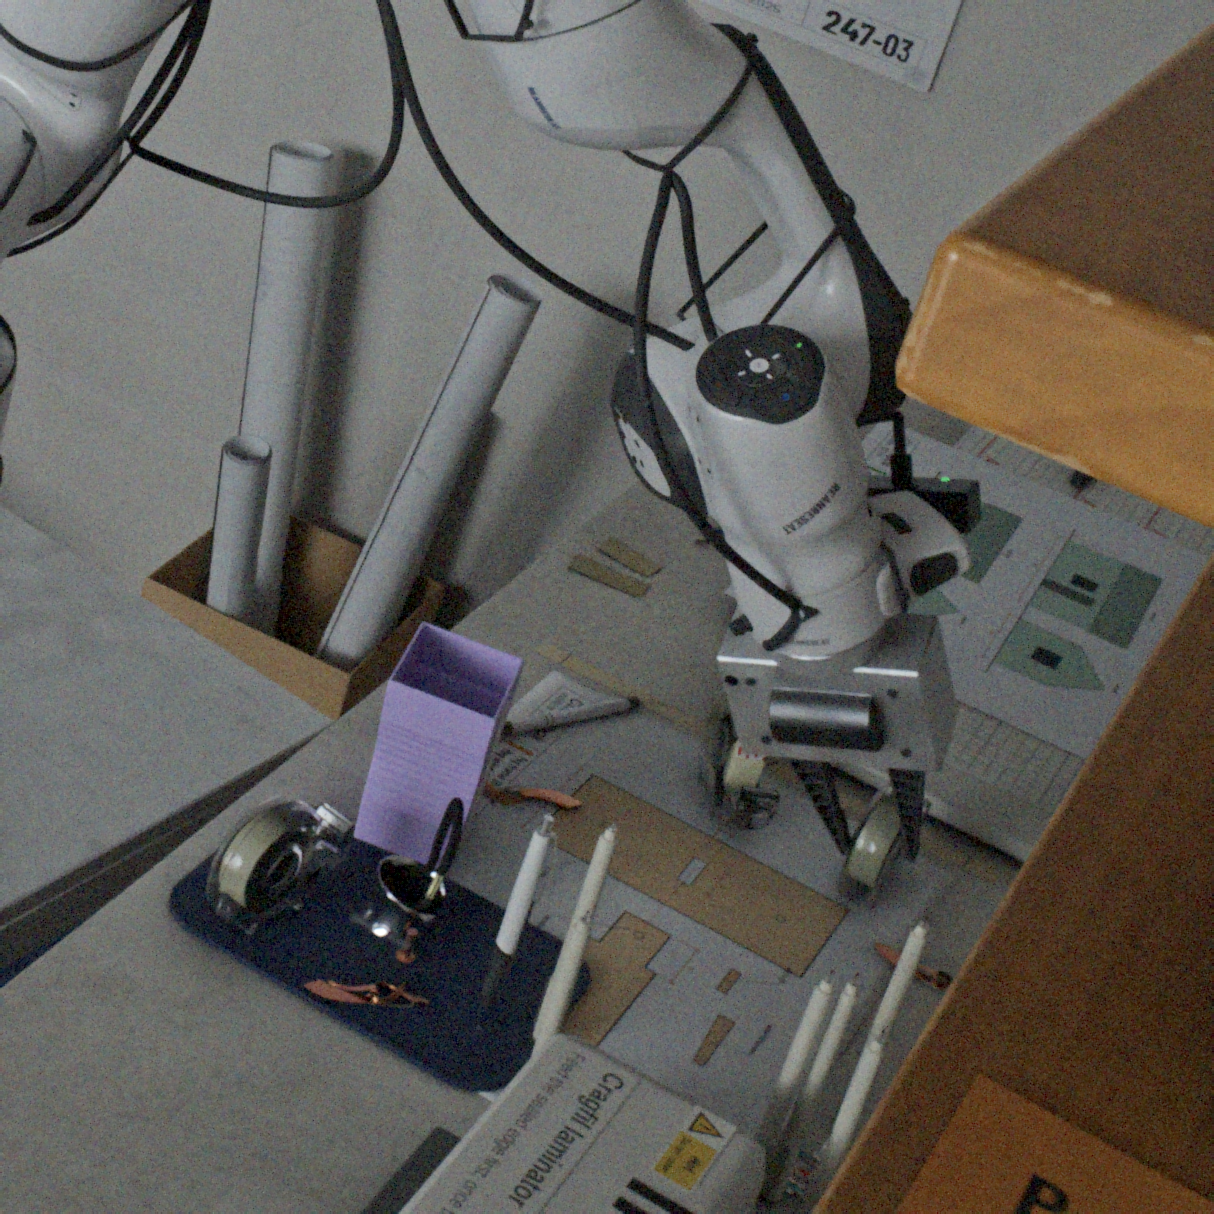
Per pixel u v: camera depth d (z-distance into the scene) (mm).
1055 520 2128
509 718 1701
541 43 1363
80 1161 1252
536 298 2546
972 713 1807
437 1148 1256
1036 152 2444
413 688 1493
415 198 2796
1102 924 736
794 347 1387
